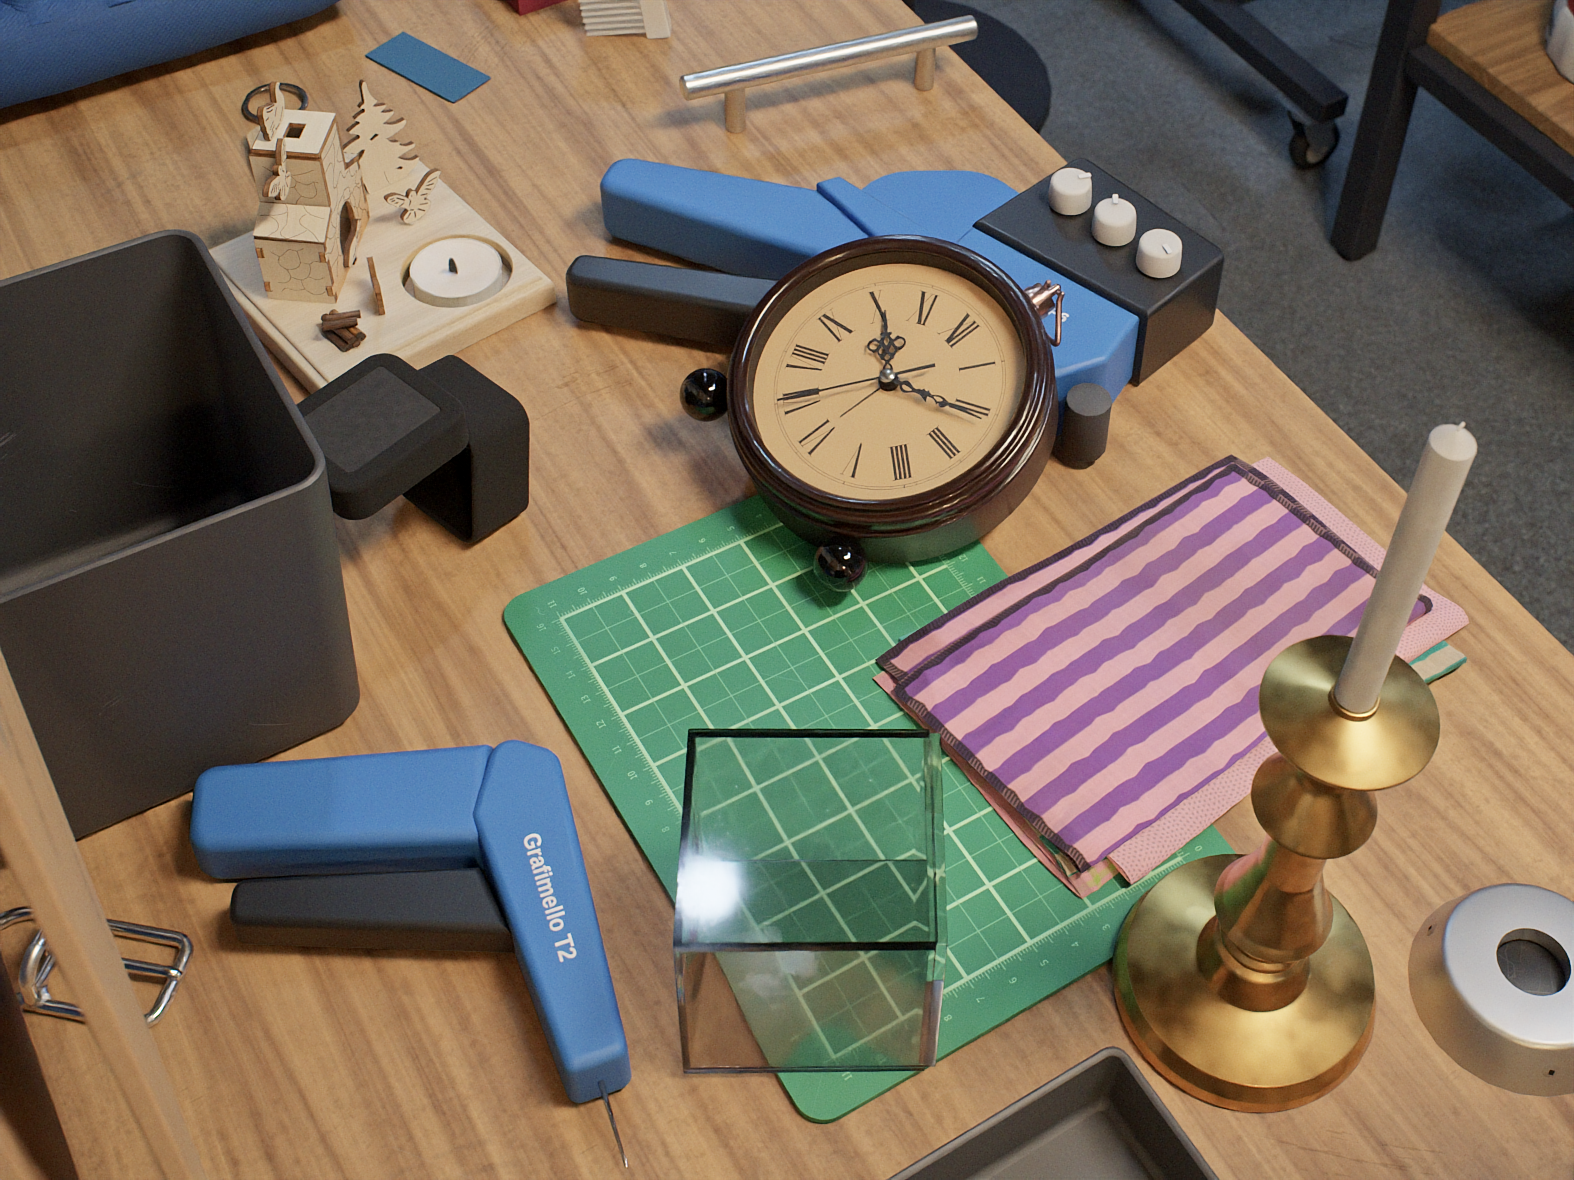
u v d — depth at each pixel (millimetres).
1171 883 678
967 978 663
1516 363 2234
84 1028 633
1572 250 2380
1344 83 2586
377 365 742
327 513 644
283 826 661
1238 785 717
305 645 675
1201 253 864
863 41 974
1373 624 520
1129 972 655
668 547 784
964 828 703
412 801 670
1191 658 755
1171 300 846
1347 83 2586
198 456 767
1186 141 2477
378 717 723
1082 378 822
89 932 340
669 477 814
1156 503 817
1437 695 763
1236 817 718
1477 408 2180
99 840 680
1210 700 742
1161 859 695
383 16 1021
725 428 835
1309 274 2317
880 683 743
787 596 771
